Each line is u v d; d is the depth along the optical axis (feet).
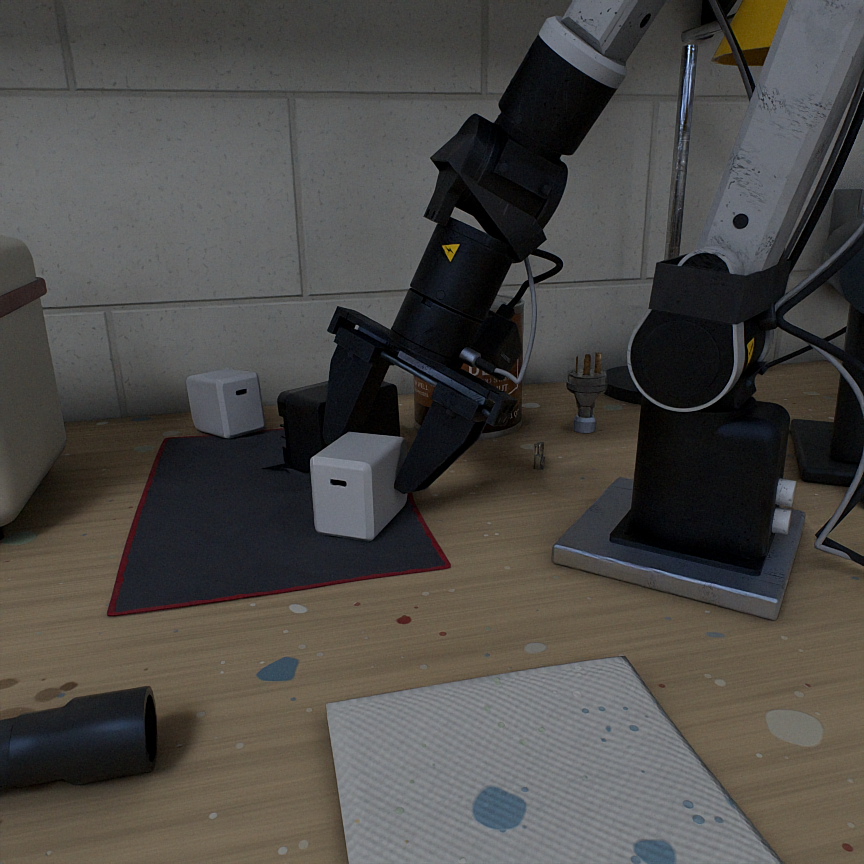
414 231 2.634
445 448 1.644
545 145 1.463
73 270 2.412
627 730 1.041
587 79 1.380
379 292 2.672
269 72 2.367
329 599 1.416
